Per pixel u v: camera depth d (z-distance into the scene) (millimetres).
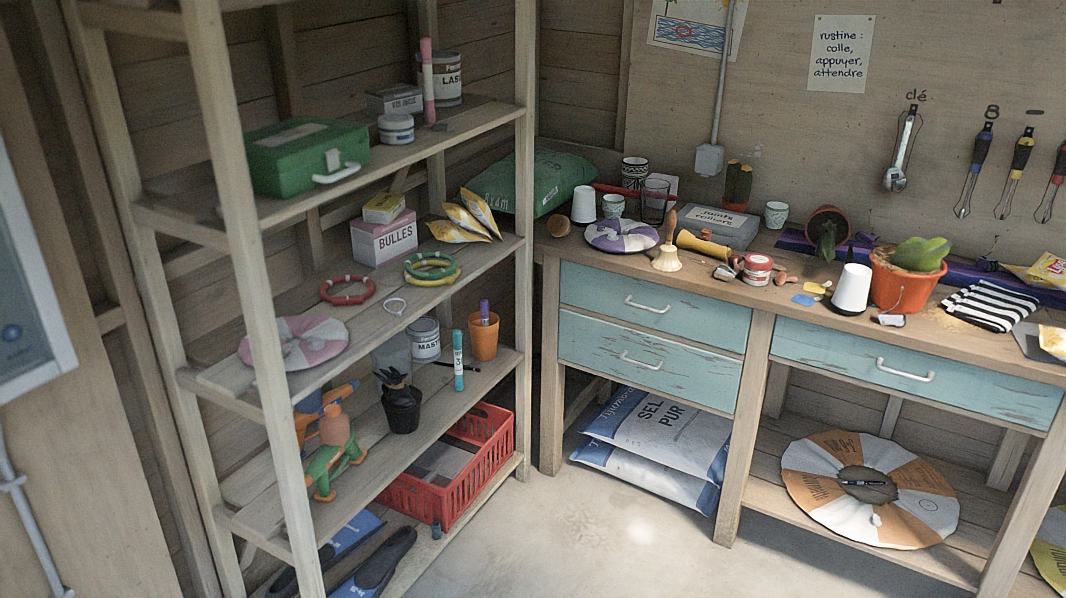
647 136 2379
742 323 1894
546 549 2228
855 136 2066
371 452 1825
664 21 2201
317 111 1772
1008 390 1632
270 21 1565
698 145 2306
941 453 2388
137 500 1523
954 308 1765
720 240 2084
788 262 2011
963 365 1658
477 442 2448
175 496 1639
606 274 2044
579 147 2521
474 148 2313
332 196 1347
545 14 2454
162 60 1401
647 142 2388
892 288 1742
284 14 1561
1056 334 1600
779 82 2108
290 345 1522
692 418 2459
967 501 2159
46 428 1316
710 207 2209
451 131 1671
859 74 1996
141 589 1589
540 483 2475
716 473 2273
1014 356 1613
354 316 1661
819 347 1815
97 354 1365
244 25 1538
